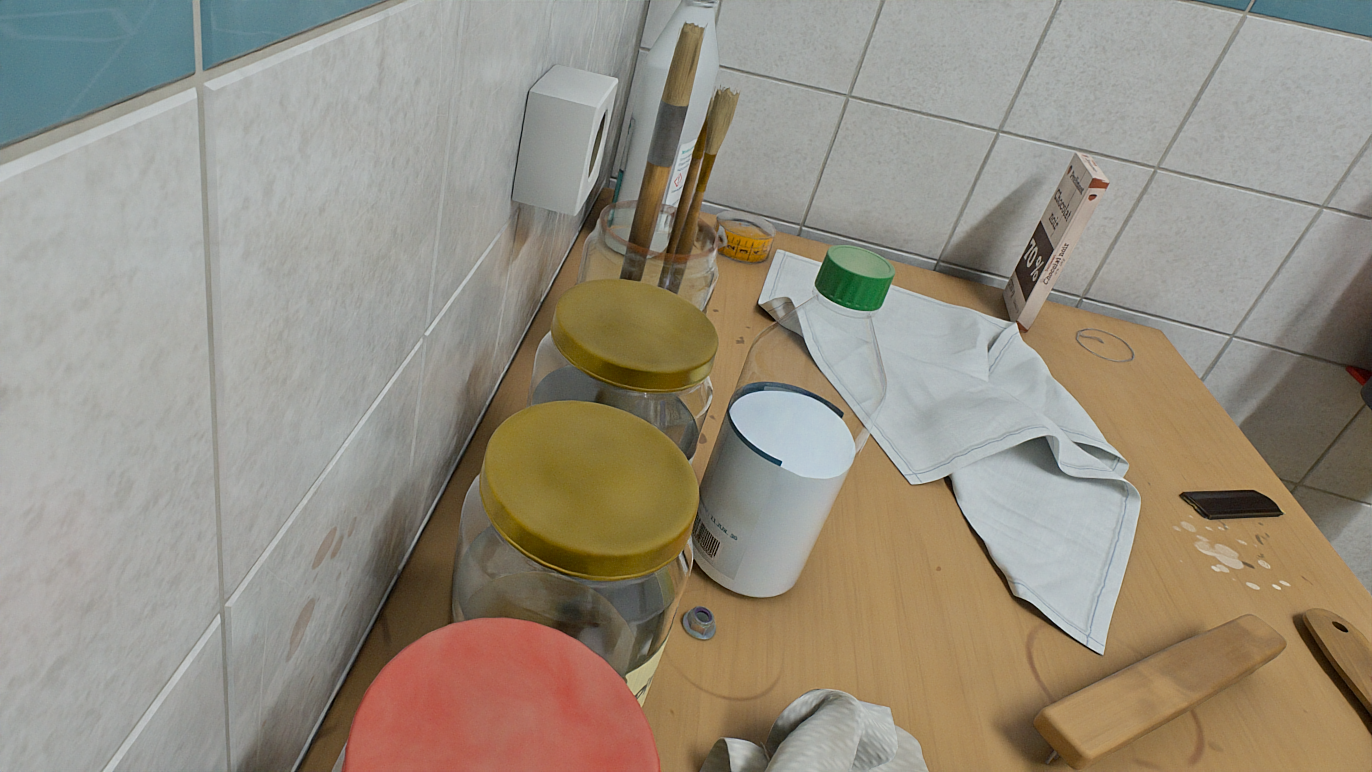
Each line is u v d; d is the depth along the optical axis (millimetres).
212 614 222
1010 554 515
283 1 173
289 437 240
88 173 131
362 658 390
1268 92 751
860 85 835
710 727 389
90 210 134
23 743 155
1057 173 827
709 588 461
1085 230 845
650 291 443
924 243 892
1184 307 855
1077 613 488
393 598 421
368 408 310
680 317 425
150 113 142
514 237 499
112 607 173
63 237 130
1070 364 754
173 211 156
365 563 362
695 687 406
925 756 395
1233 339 858
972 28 787
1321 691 470
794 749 337
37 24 114
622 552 282
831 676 424
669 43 702
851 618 459
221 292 181
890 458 588
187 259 165
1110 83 779
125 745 196
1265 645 452
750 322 723
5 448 130
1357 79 729
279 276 206
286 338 220
